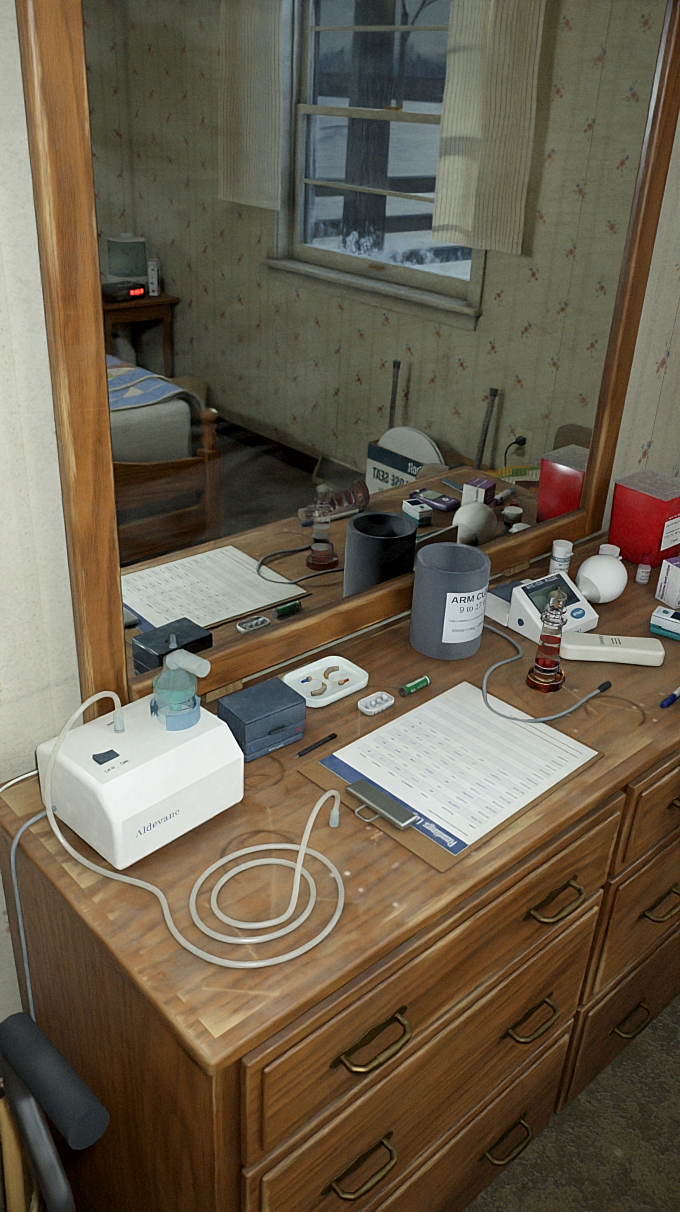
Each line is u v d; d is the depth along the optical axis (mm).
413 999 1020
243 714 1156
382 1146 1110
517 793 1141
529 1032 1296
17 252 919
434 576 1355
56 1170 801
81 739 1024
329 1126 1004
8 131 873
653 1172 1573
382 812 1088
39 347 969
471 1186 1373
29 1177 1126
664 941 1580
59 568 1082
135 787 978
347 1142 1043
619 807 1225
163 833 1008
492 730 1251
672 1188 1551
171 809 1004
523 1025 1270
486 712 1287
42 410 997
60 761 998
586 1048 1493
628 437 1816
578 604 1504
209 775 1029
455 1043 1140
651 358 1765
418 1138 1174
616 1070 1736
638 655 1411
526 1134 1453
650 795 1267
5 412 971
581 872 1205
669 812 1342
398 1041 974
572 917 1259
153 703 1058
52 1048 728
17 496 1015
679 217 1654
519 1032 1270
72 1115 670
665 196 1603
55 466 1031
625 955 1450
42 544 1056
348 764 1174
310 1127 986
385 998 976
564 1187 1544
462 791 1139
